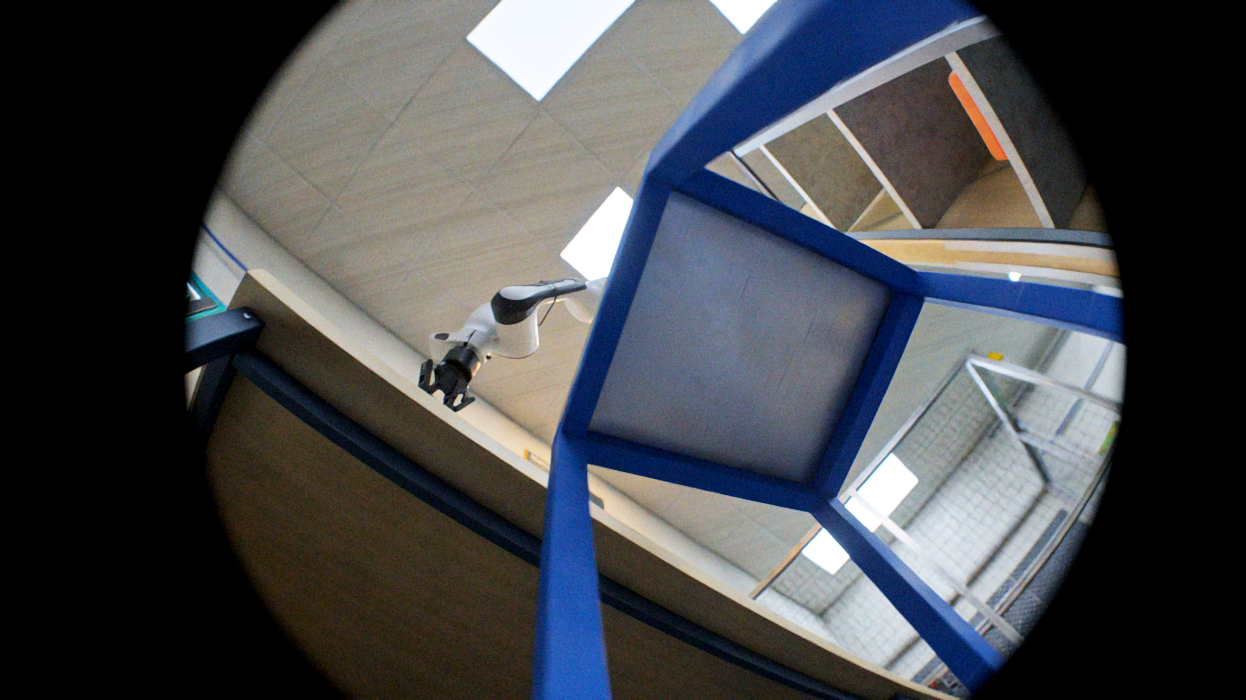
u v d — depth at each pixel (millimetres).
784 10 153
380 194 2201
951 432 3454
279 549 552
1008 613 2455
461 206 2308
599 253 2511
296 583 570
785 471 608
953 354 3252
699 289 517
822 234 496
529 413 2672
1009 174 1069
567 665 206
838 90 965
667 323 519
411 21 2006
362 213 2204
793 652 813
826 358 576
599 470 2864
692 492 3054
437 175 2242
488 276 2428
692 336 530
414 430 555
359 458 509
